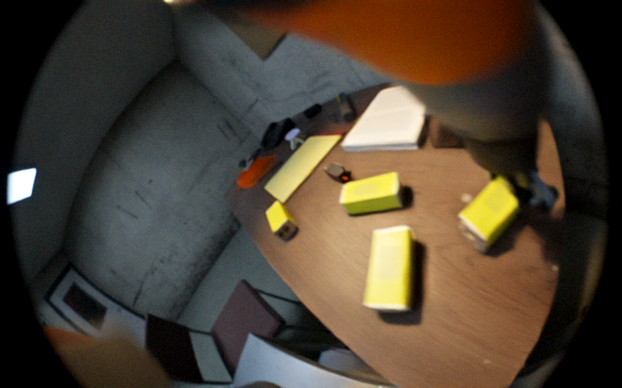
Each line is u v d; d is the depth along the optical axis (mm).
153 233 1868
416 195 268
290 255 373
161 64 1415
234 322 689
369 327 187
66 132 503
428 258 197
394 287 173
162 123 1737
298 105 1289
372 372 438
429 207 240
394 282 177
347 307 225
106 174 1376
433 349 121
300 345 524
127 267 1634
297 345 515
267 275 1513
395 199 264
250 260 1835
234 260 2058
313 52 775
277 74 1088
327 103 965
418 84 54
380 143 382
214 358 1145
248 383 290
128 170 1574
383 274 192
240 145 2374
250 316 661
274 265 383
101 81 650
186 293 2187
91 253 1244
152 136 1695
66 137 530
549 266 66
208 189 2237
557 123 178
